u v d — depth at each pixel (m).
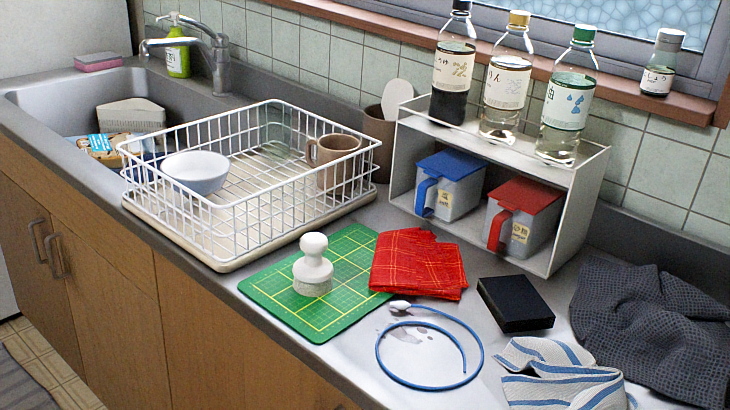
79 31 1.756
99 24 1.791
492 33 1.136
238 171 1.219
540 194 1.007
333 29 1.339
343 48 1.338
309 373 0.830
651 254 0.996
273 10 1.452
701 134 0.903
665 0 0.944
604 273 0.954
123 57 1.828
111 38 1.834
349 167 1.091
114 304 1.272
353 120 1.363
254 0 1.486
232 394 1.022
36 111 1.600
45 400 1.678
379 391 0.743
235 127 1.549
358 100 1.359
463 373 0.778
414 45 1.205
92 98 1.701
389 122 1.154
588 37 0.851
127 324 1.258
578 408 0.683
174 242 0.989
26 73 1.692
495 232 0.969
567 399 0.729
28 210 1.466
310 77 1.441
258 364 0.923
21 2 1.615
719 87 0.911
